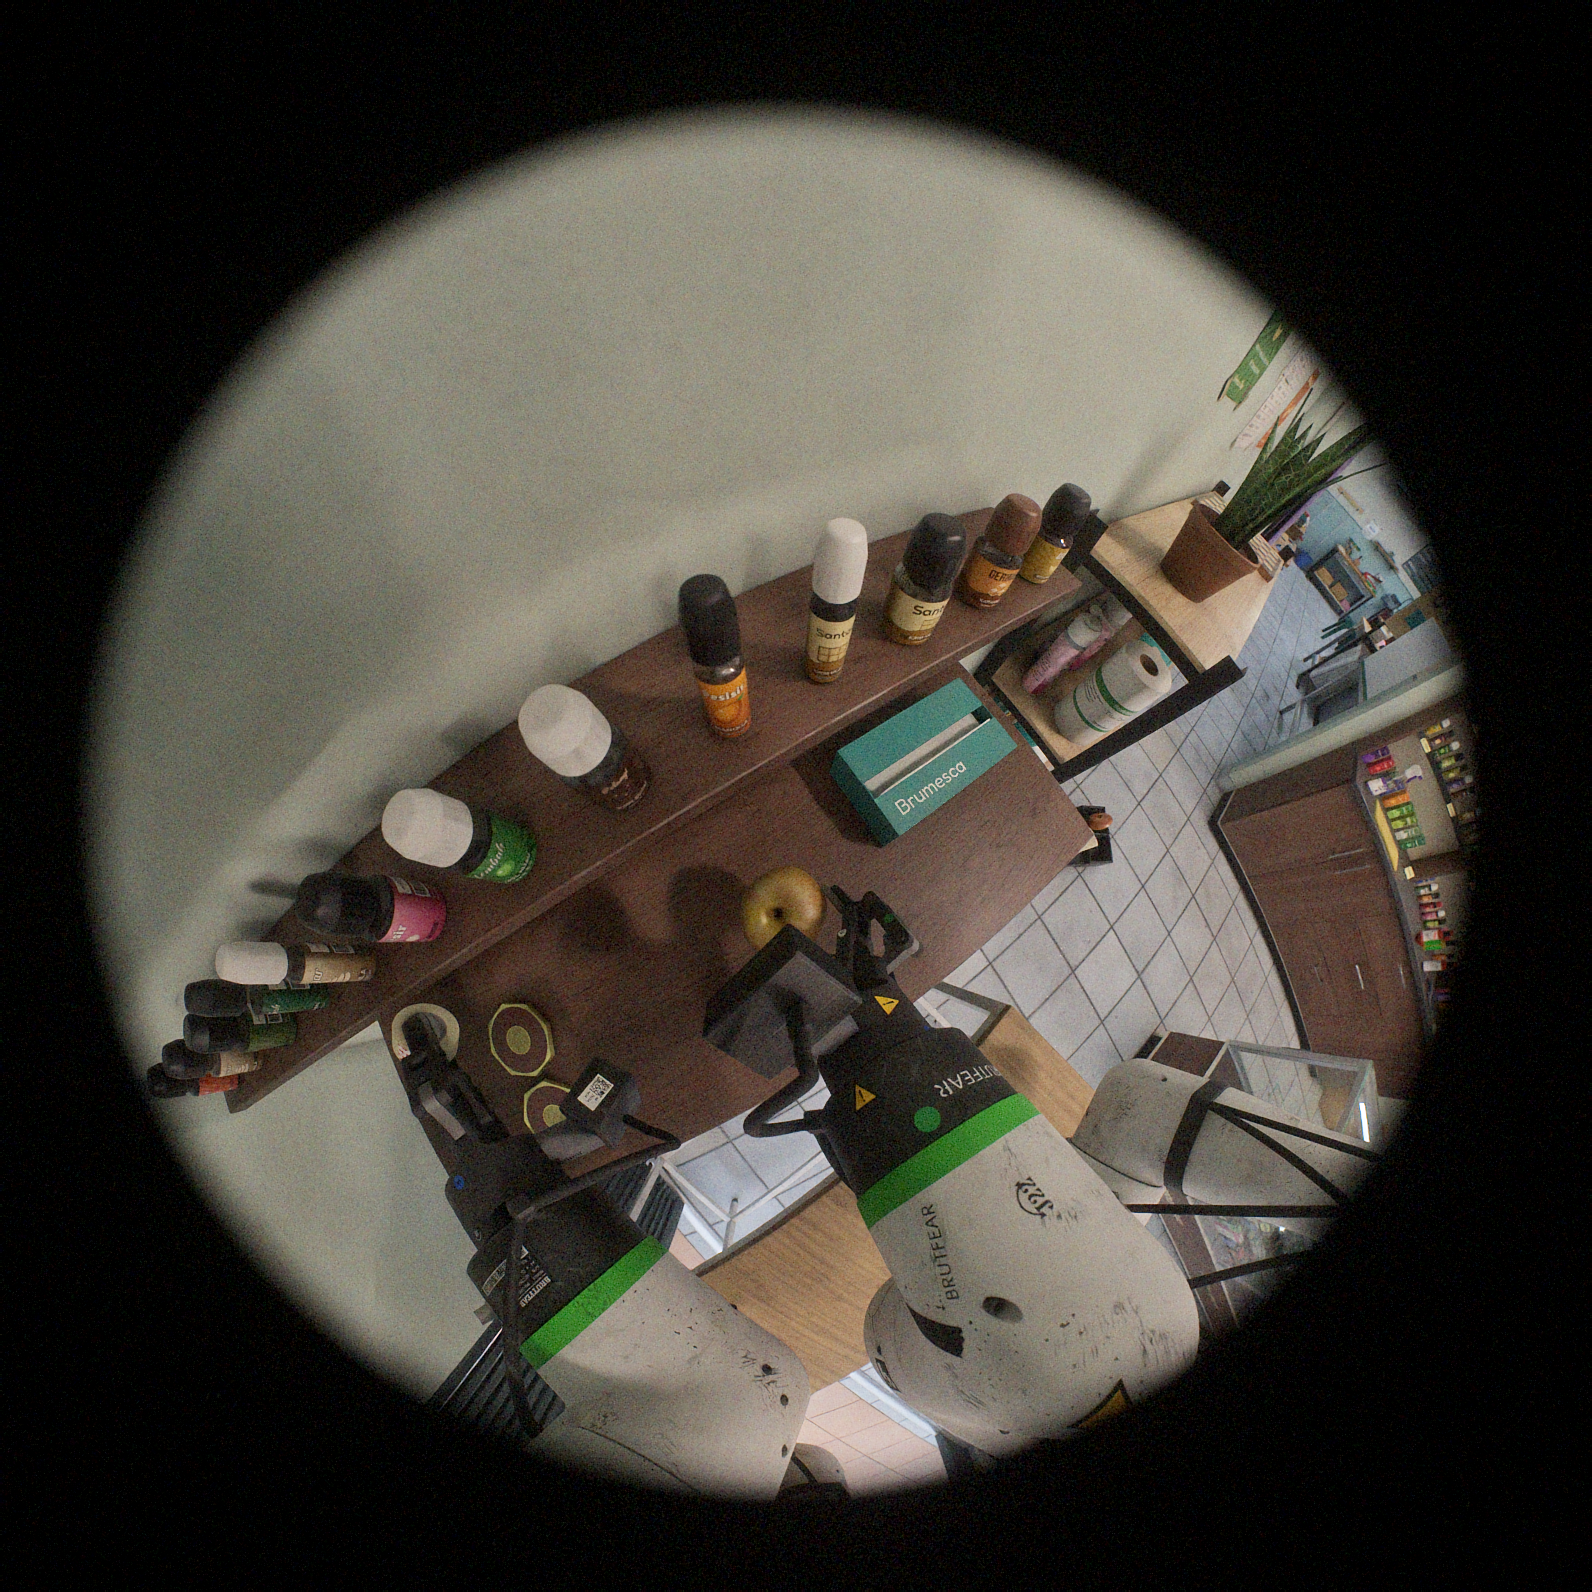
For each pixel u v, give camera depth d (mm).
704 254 60
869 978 240
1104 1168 233
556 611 164
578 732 122
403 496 79
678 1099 378
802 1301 338
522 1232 106
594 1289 96
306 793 129
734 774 190
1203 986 1216
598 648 201
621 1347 75
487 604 137
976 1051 167
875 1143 135
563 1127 187
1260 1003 1145
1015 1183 95
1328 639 2182
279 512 51
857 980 245
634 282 61
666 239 51
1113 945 1311
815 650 180
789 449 152
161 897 72
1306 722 1723
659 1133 213
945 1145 118
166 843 68
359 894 114
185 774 67
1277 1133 121
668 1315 96
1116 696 520
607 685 207
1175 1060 952
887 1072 157
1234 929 1287
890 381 134
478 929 165
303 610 79
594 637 193
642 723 199
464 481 90
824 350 109
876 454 176
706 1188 1060
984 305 100
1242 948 1252
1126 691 498
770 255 66
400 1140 407
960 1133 120
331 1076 363
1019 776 497
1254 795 1234
